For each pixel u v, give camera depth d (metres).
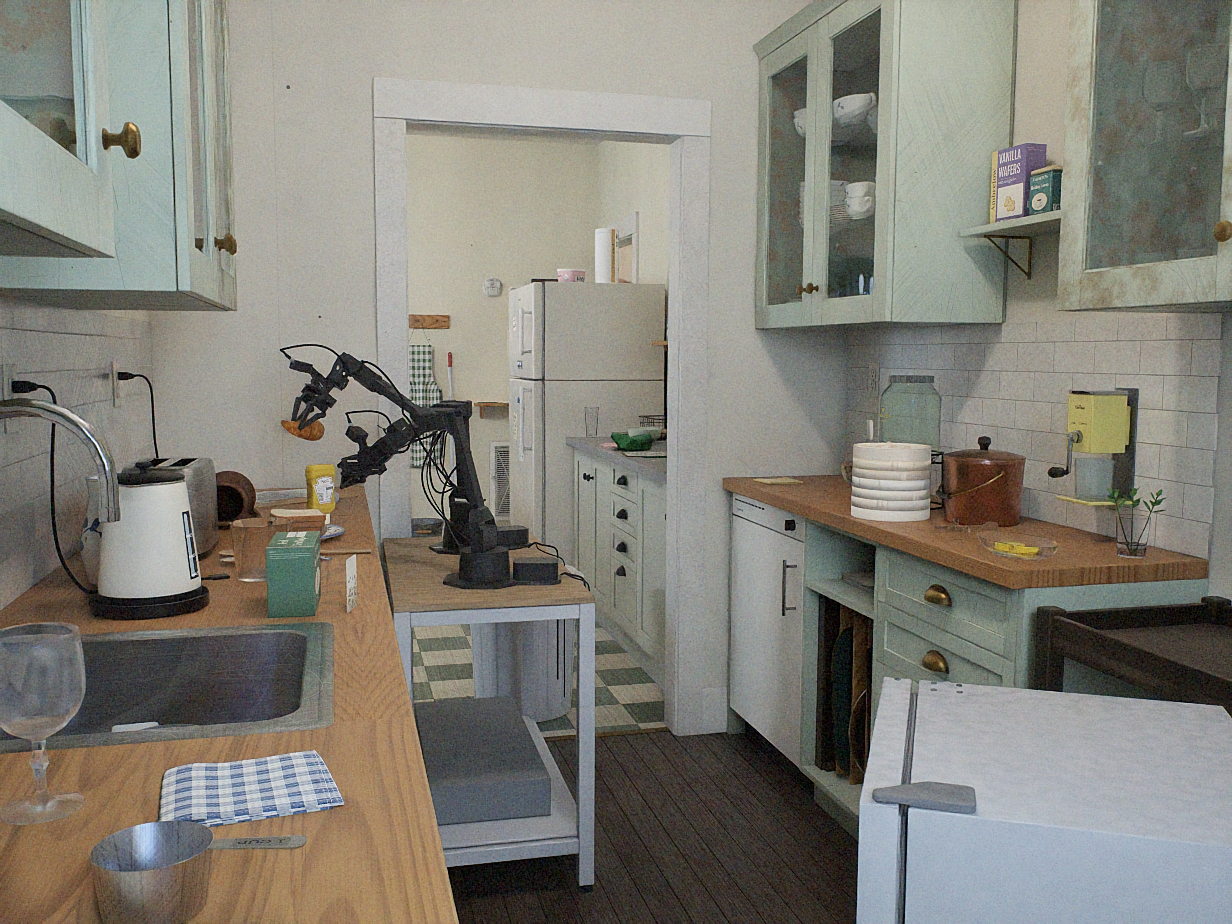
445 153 7.152
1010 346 2.912
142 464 1.748
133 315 3.028
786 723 3.334
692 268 3.664
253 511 2.670
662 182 5.979
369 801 1.021
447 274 7.230
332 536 2.406
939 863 1.140
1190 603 2.177
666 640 3.896
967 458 2.683
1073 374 2.666
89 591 1.889
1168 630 2.121
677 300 3.695
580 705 2.649
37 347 2.011
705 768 3.519
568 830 2.711
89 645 1.578
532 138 7.185
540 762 2.891
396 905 0.828
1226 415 2.221
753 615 3.583
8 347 1.832
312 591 1.736
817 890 2.719
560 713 4.010
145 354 3.154
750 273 3.736
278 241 3.344
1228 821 1.116
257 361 3.362
